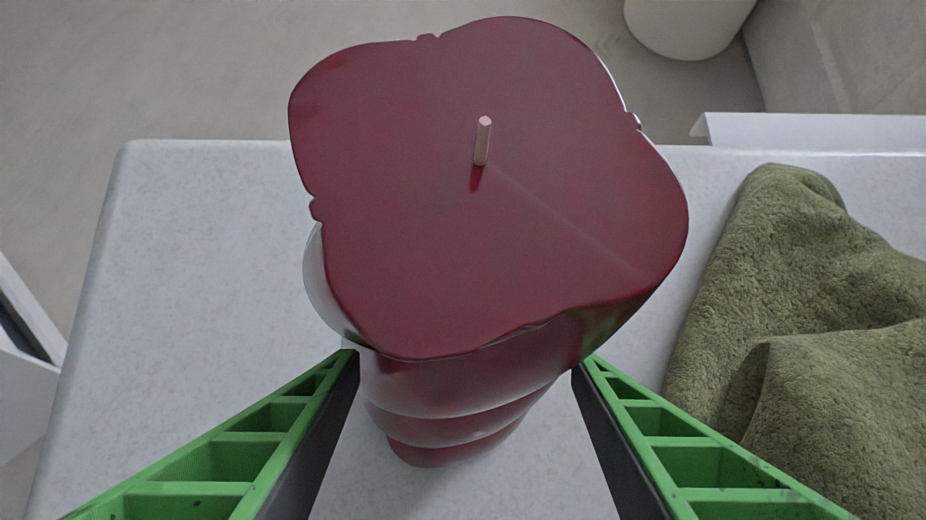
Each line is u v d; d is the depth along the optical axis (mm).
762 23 1471
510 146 106
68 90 1370
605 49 1522
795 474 232
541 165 105
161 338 290
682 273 322
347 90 109
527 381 114
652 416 111
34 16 1455
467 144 106
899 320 283
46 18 1454
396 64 112
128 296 298
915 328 265
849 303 294
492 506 268
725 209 341
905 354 259
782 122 391
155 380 282
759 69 1484
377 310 92
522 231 100
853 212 345
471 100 110
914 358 257
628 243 100
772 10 1429
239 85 1405
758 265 304
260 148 340
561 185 104
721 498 80
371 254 96
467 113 109
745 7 1385
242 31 1475
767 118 392
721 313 294
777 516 80
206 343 291
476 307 94
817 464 230
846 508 221
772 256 306
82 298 299
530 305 95
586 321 99
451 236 98
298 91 108
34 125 1326
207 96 1387
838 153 363
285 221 321
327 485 267
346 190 100
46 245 1210
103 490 261
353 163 103
